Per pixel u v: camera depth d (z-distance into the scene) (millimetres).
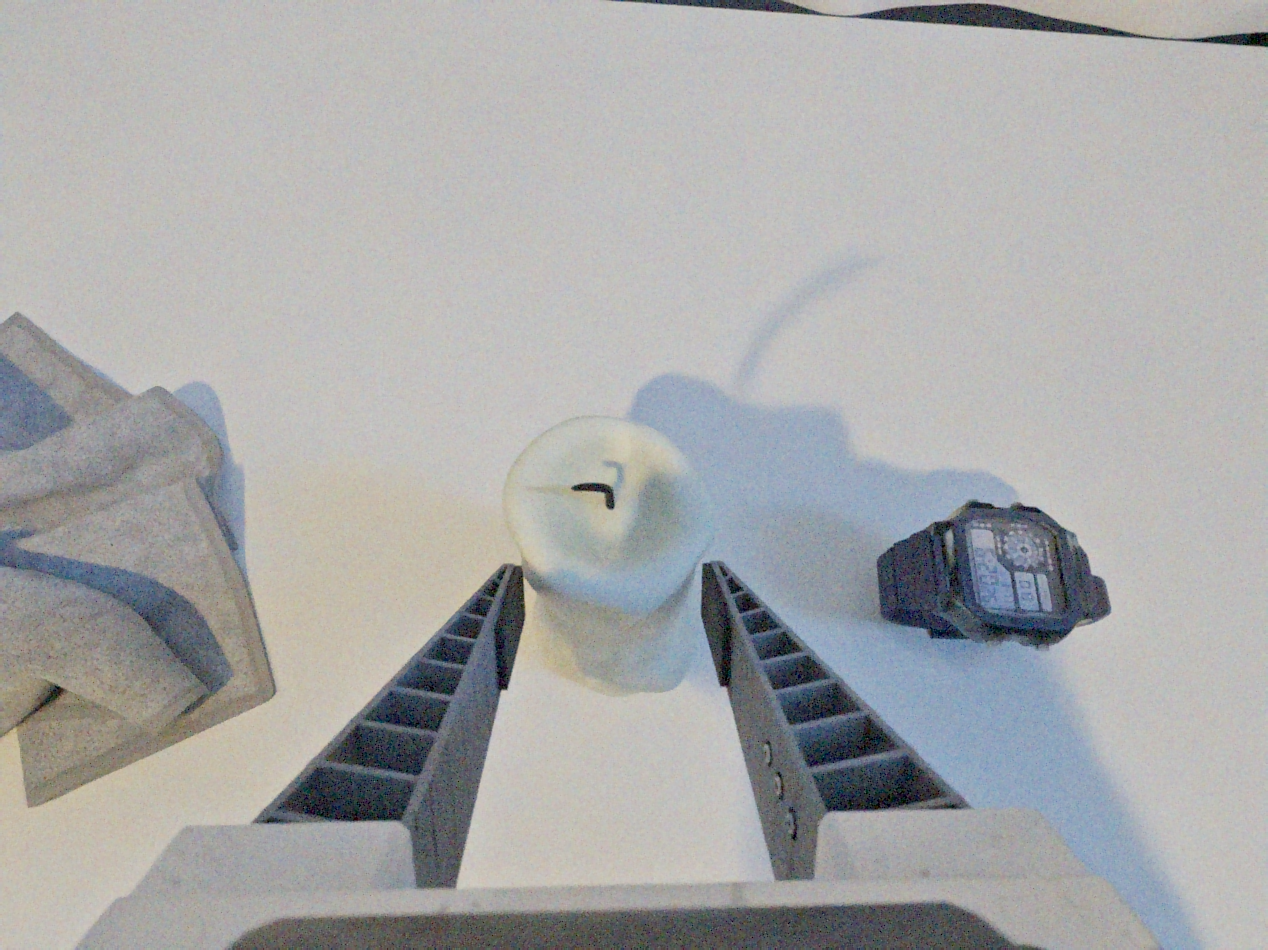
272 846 73
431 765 92
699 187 332
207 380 292
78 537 242
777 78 363
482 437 278
